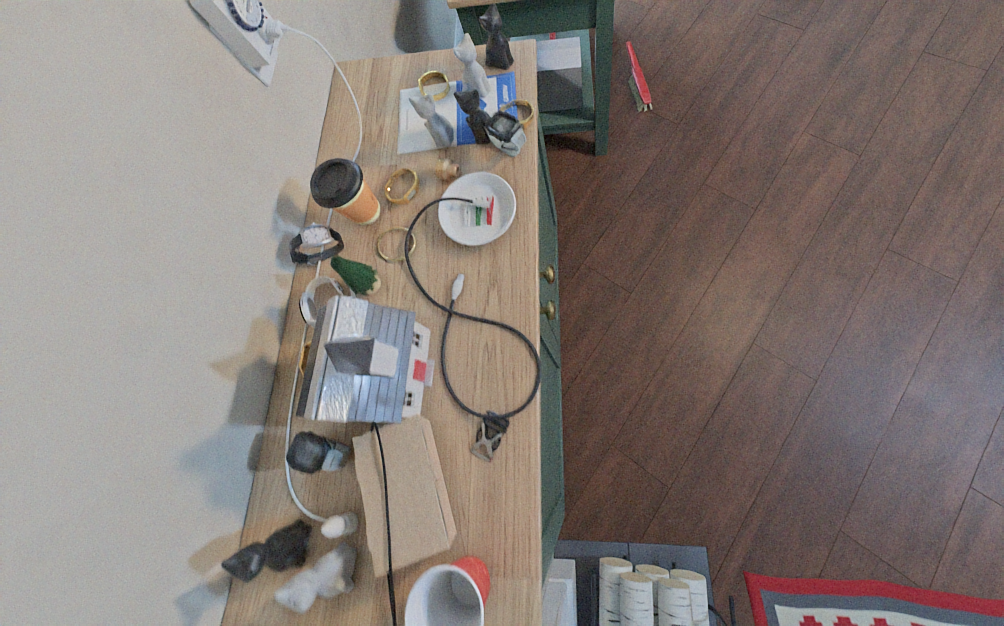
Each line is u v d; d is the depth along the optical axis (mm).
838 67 1627
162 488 501
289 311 712
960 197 1401
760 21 1750
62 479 413
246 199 643
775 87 1636
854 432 1220
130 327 473
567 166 1647
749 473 1221
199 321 555
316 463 556
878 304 1325
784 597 1116
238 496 604
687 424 1286
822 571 1128
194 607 538
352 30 976
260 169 674
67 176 426
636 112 1686
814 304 1351
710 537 1184
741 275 1414
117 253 464
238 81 639
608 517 1233
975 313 1282
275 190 705
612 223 1541
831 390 1263
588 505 1251
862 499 1167
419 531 522
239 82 641
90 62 451
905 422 1213
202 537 549
